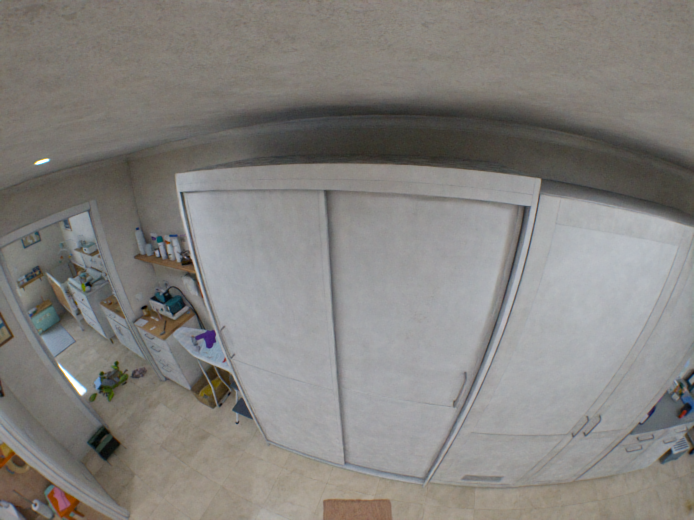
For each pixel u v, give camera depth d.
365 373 1.198
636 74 0.158
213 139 1.529
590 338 0.791
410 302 0.967
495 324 0.902
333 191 0.880
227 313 1.280
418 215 0.830
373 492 1.567
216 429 2.023
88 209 1.575
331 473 1.729
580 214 0.654
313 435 1.600
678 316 0.599
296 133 1.382
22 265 2.476
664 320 0.633
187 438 1.869
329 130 1.326
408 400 1.202
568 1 0.100
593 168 0.977
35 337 1.089
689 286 0.543
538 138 1.022
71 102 0.225
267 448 1.913
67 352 2.481
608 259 0.667
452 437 1.181
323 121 1.289
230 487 1.517
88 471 1.156
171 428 1.928
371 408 1.311
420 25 0.208
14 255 2.305
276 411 1.591
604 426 0.932
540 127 0.961
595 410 0.907
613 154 0.896
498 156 1.133
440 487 1.551
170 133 1.050
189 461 1.657
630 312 0.692
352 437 1.517
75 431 1.269
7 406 0.564
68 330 2.914
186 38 0.186
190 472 1.561
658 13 0.054
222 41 0.217
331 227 0.937
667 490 0.665
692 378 1.040
